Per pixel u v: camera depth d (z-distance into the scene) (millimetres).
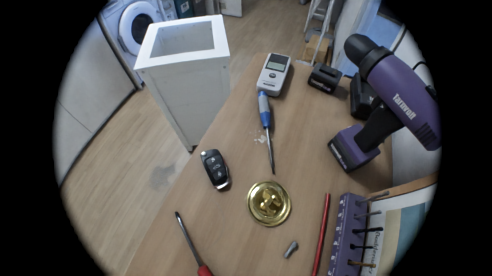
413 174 272
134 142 1358
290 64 502
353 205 275
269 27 2291
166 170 1245
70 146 1150
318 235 279
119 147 1332
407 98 180
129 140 1366
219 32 773
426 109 163
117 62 1328
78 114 1150
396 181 315
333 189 319
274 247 270
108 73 1287
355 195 284
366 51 220
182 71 724
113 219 1056
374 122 248
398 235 202
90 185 1164
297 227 286
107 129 1419
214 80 800
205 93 859
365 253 246
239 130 383
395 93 192
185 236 268
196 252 264
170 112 924
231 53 1959
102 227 1023
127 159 1281
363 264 198
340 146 325
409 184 221
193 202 305
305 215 296
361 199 280
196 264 255
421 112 168
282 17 2469
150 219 1072
